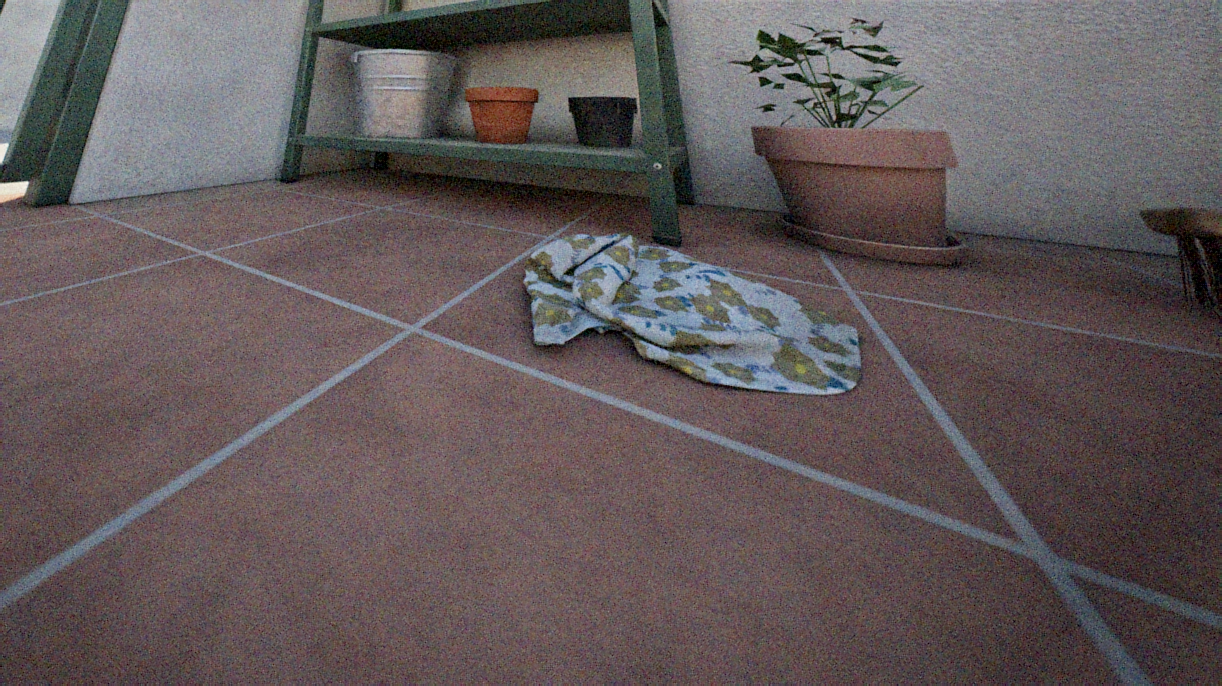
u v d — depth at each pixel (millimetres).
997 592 142
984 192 623
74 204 694
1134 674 122
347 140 880
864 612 136
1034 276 447
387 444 201
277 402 229
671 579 144
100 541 153
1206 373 274
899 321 338
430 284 393
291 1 1111
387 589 140
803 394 244
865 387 252
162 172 804
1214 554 157
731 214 718
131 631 127
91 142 721
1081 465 197
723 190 789
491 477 184
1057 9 636
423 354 278
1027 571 149
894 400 241
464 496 174
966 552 156
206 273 409
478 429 212
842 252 517
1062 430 219
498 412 224
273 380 247
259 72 1004
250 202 736
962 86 665
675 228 532
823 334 311
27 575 142
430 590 140
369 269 428
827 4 786
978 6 681
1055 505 176
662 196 549
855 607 137
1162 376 270
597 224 631
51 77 711
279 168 1013
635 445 204
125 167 756
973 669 122
